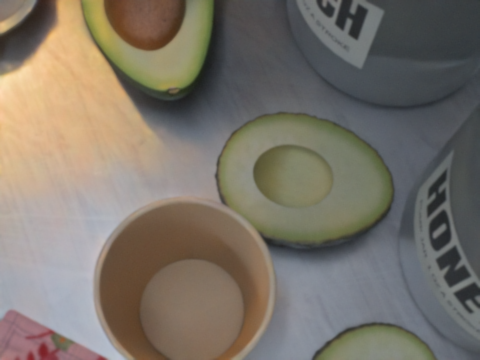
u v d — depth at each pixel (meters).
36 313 0.419
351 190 0.406
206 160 0.445
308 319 0.421
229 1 0.474
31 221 0.433
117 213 0.435
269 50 0.465
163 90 0.417
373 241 0.434
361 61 0.408
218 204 0.341
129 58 0.422
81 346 0.413
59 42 0.464
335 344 0.383
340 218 0.401
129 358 0.322
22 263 0.426
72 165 0.443
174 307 0.415
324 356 0.382
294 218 0.401
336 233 0.399
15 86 0.455
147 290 0.417
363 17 0.368
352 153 0.411
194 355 0.408
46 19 0.468
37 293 0.422
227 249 0.386
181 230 0.377
